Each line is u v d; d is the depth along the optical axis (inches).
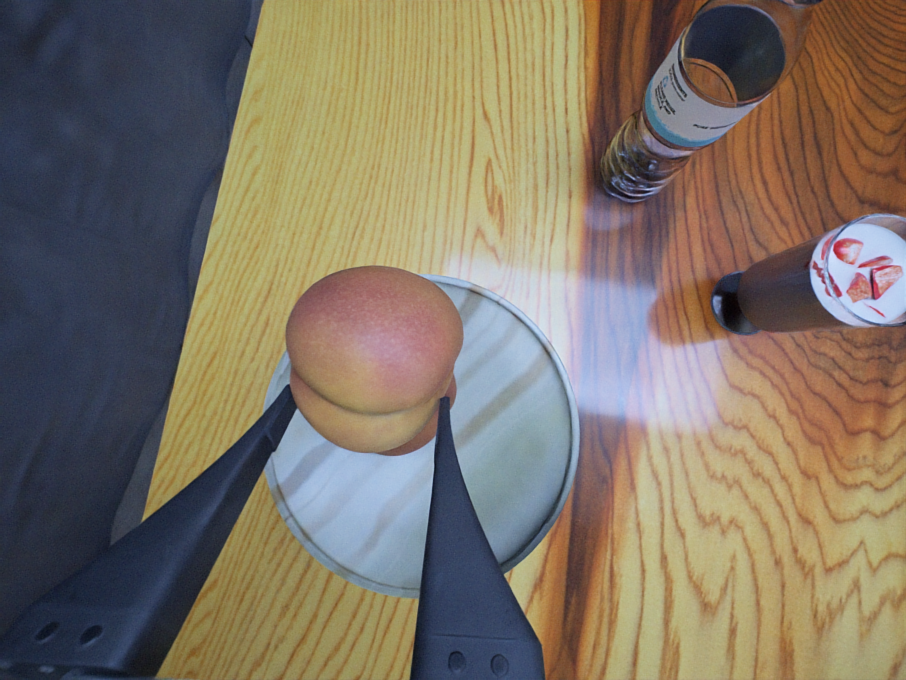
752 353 13.42
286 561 13.57
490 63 14.51
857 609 12.74
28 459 10.32
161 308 13.11
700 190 13.87
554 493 11.79
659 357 13.54
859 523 12.92
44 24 8.70
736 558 13.00
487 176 14.22
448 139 14.37
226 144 14.55
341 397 5.77
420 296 6.04
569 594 13.13
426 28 14.70
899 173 13.64
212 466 5.84
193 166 13.64
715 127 9.10
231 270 14.36
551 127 14.25
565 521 13.29
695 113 8.81
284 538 13.63
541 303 13.83
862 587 12.78
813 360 13.33
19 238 9.08
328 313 5.64
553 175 14.12
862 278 9.06
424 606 4.53
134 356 12.44
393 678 13.17
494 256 14.01
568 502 13.33
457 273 14.02
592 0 14.51
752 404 13.31
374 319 5.60
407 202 14.27
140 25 10.99
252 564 13.61
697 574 13.01
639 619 12.99
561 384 11.94
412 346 5.66
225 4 13.78
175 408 14.10
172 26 12.26
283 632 13.42
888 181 13.63
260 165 14.59
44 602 4.27
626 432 13.41
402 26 14.74
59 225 9.99
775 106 13.97
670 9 14.37
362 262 14.19
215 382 14.10
